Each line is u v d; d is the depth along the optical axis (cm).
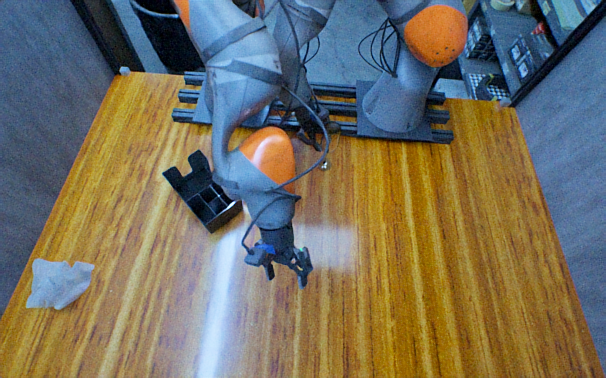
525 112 125.3
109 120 121.6
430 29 80.5
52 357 84.4
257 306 92.1
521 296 96.0
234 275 96.0
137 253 98.1
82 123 115.0
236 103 54.6
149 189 108.5
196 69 219.6
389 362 86.5
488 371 86.3
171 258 97.7
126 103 125.8
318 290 94.8
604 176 91.5
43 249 97.7
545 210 109.9
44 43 95.2
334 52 272.5
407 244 102.4
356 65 265.9
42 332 87.1
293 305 92.6
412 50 88.2
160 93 128.9
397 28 85.6
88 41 114.6
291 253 68.4
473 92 183.2
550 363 87.7
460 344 89.2
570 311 94.4
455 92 224.7
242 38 51.4
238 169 59.0
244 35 51.2
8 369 82.8
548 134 113.0
